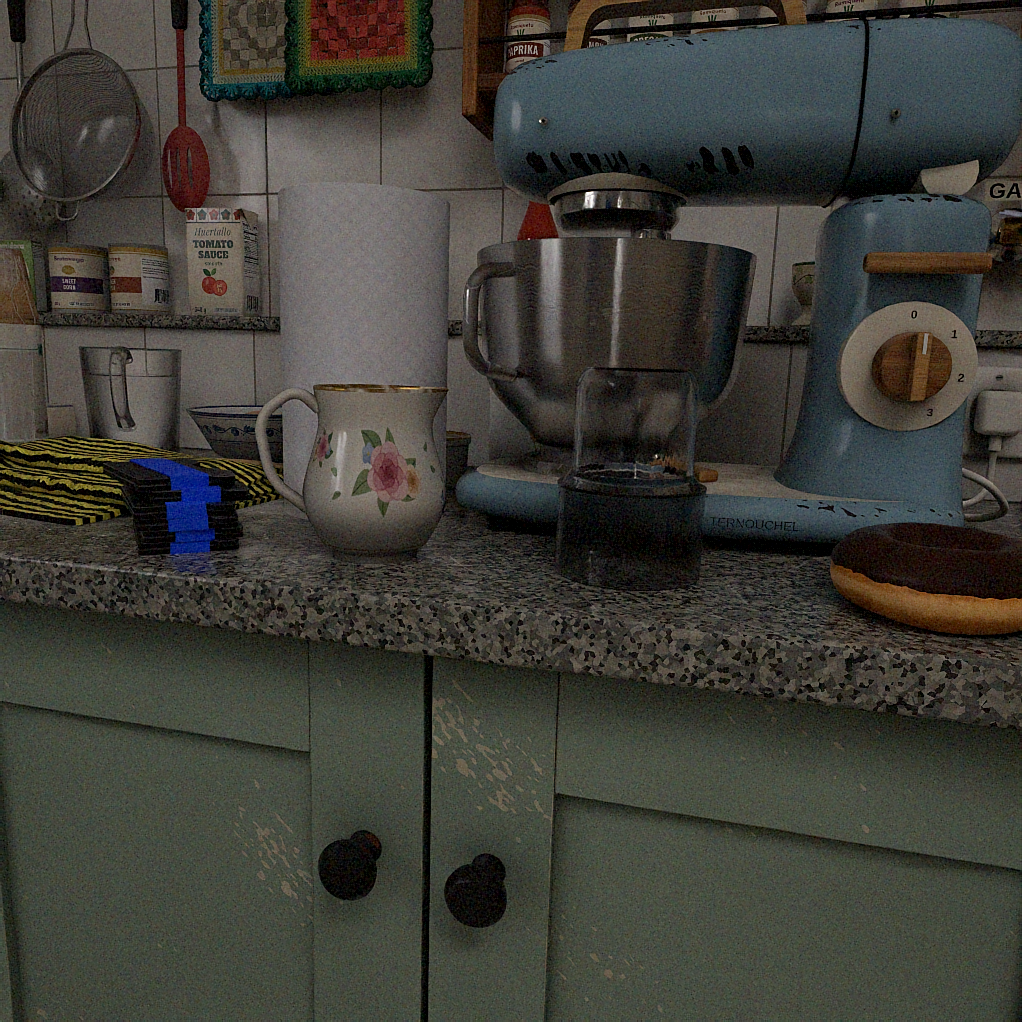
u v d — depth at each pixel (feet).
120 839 1.739
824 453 1.805
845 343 1.738
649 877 1.438
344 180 3.192
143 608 1.481
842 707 1.193
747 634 1.215
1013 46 1.603
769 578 1.539
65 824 1.772
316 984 1.635
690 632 1.230
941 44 1.598
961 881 1.299
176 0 3.111
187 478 1.591
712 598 1.393
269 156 3.255
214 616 1.444
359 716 1.505
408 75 2.907
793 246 2.818
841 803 1.302
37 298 3.483
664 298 1.699
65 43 3.162
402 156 3.117
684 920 1.434
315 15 2.963
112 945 1.796
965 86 1.602
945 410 1.710
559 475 1.922
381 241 1.805
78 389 3.393
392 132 3.111
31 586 1.540
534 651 1.298
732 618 1.285
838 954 1.372
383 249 1.810
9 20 3.310
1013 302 2.676
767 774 1.326
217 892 1.695
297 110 3.193
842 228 1.753
